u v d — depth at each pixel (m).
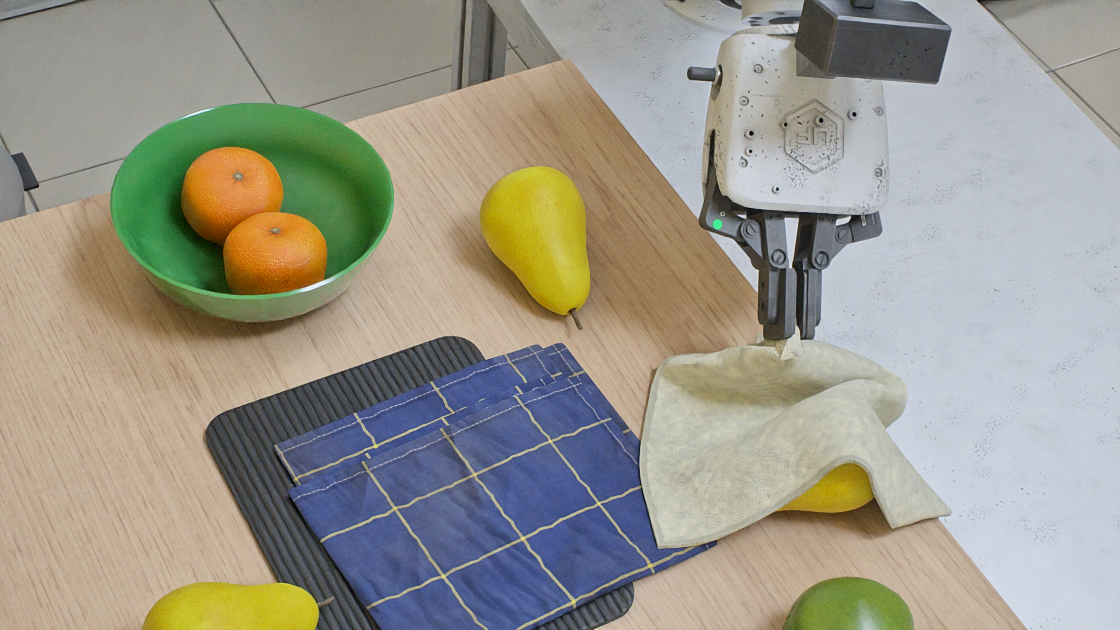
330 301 1.154
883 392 1.098
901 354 1.378
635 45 1.594
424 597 1.004
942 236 1.467
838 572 1.049
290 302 1.085
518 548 1.031
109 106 2.357
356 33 2.494
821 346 1.077
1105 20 2.652
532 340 1.147
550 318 1.160
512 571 1.020
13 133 2.309
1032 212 1.494
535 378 1.122
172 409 1.087
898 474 1.046
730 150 1.035
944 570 1.056
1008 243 1.468
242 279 1.106
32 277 1.147
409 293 1.165
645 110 1.538
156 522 1.033
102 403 1.086
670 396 1.122
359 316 1.148
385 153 1.248
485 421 1.090
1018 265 1.452
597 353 1.144
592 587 1.014
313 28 2.493
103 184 2.262
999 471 1.311
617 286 1.184
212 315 1.099
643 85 1.559
